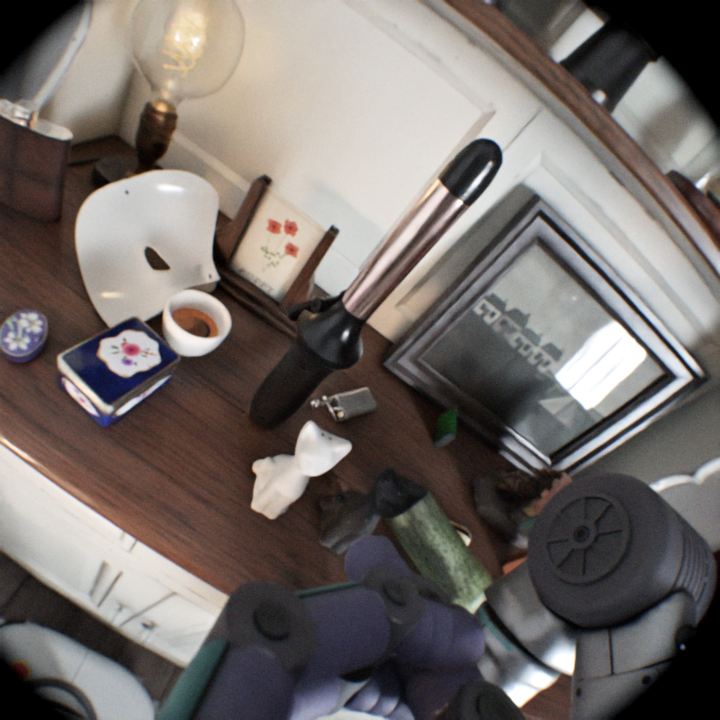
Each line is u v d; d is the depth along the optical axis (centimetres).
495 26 23.8
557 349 49.8
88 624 91.8
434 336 51.4
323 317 28.0
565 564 19.0
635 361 48.3
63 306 33.7
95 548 41.6
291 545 33.0
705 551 17.5
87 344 29.2
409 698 5.7
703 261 29.0
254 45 41.6
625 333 46.8
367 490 40.9
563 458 56.7
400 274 24.2
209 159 51.3
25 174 33.2
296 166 49.0
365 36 38.2
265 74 43.3
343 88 42.0
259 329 45.9
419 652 5.4
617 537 17.4
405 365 54.3
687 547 16.3
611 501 18.8
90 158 45.9
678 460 47.1
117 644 92.8
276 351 45.3
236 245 44.3
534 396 53.8
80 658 69.1
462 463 52.3
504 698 5.3
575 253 42.7
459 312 49.1
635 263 43.4
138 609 56.6
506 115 38.4
